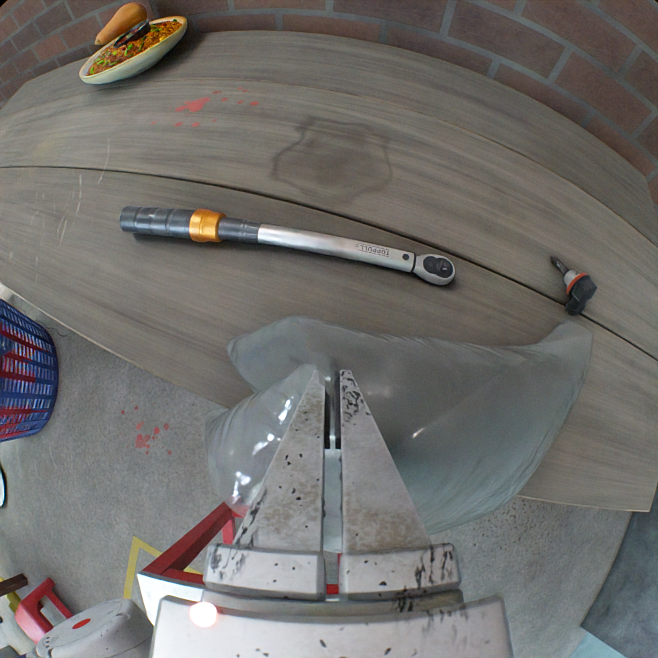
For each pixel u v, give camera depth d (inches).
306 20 13.92
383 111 11.92
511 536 34.79
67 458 35.94
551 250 10.49
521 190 11.12
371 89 12.40
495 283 10.11
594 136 12.89
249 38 14.00
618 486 8.34
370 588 2.04
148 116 12.05
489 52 12.34
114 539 33.48
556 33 8.56
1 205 11.21
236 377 9.27
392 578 2.10
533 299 10.01
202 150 11.28
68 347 39.96
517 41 10.59
